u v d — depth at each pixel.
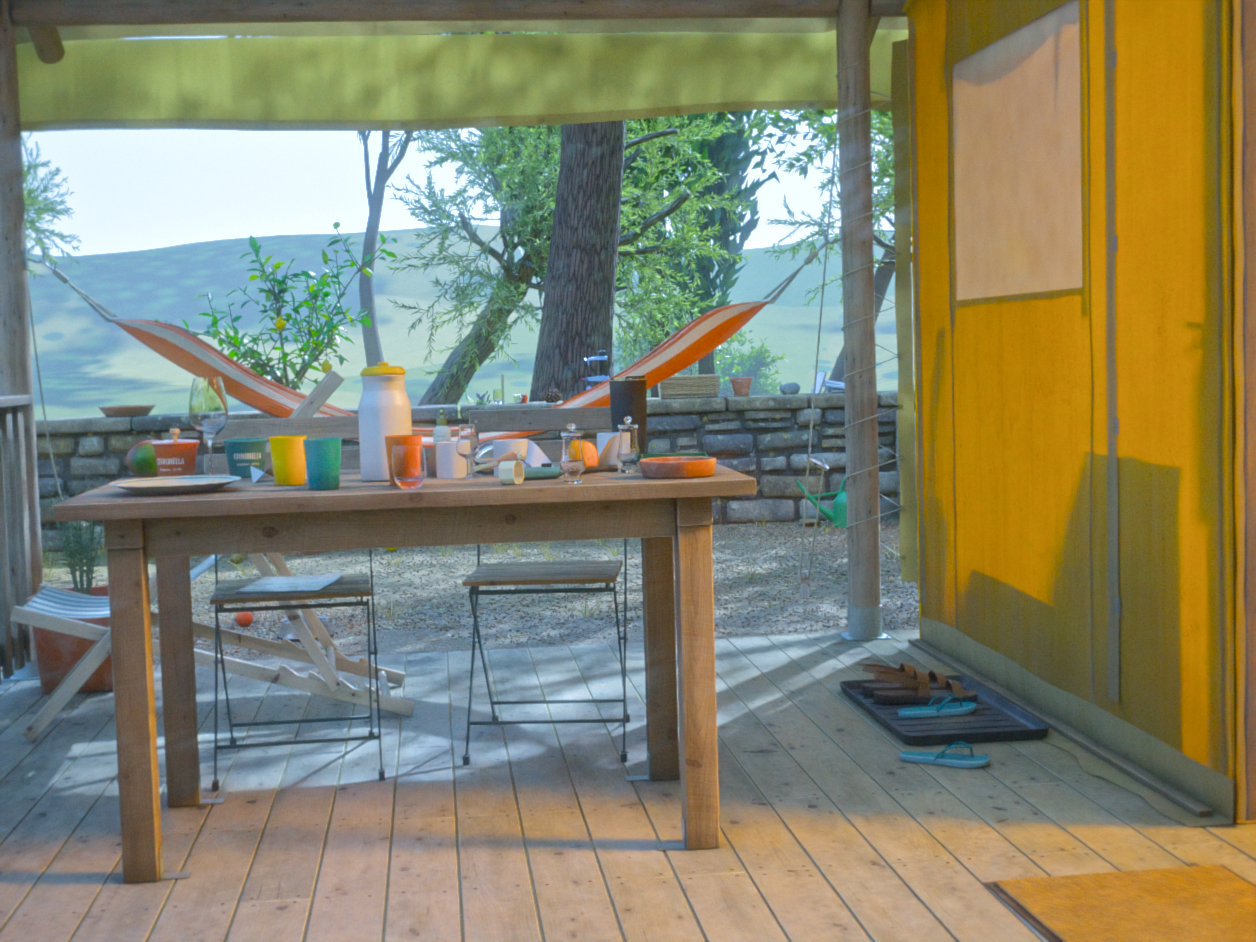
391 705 4.995
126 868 3.477
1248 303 3.607
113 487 3.793
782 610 6.809
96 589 5.745
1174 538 3.901
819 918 3.150
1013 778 4.110
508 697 5.255
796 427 10.171
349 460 4.601
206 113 6.132
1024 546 4.915
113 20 5.717
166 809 4.053
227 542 3.472
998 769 4.200
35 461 5.798
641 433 4.101
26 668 5.792
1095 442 4.356
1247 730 3.621
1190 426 3.796
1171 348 3.876
